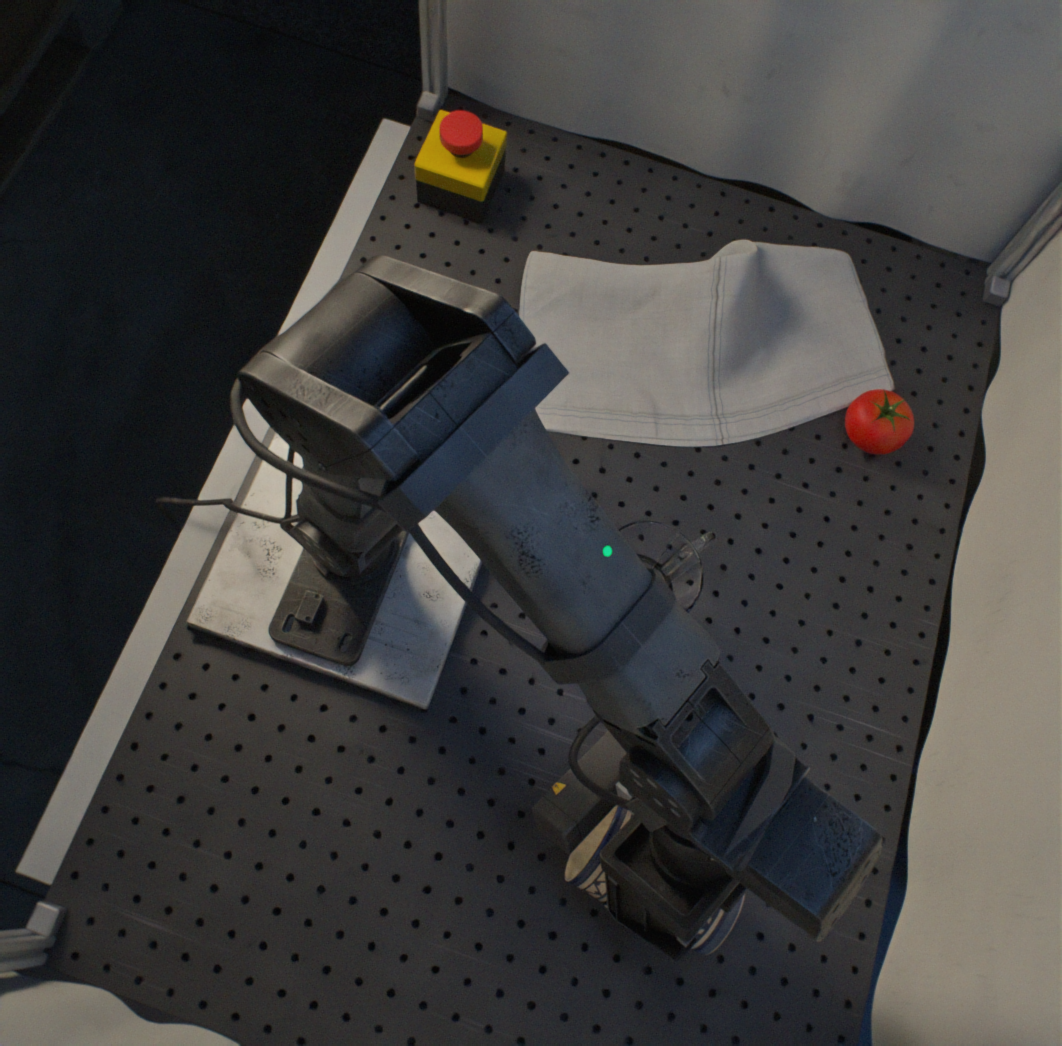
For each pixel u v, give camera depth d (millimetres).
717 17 846
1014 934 611
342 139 2063
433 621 817
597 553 445
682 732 479
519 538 427
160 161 2013
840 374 938
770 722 825
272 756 787
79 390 1833
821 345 948
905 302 973
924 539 890
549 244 967
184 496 1779
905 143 897
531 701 816
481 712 810
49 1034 584
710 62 890
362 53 2142
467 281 946
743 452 907
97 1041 621
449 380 402
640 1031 740
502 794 790
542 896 767
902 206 973
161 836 762
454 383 404
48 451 1789
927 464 916
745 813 508
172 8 2147
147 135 2032
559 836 627
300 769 797
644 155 1931
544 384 416
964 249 990
